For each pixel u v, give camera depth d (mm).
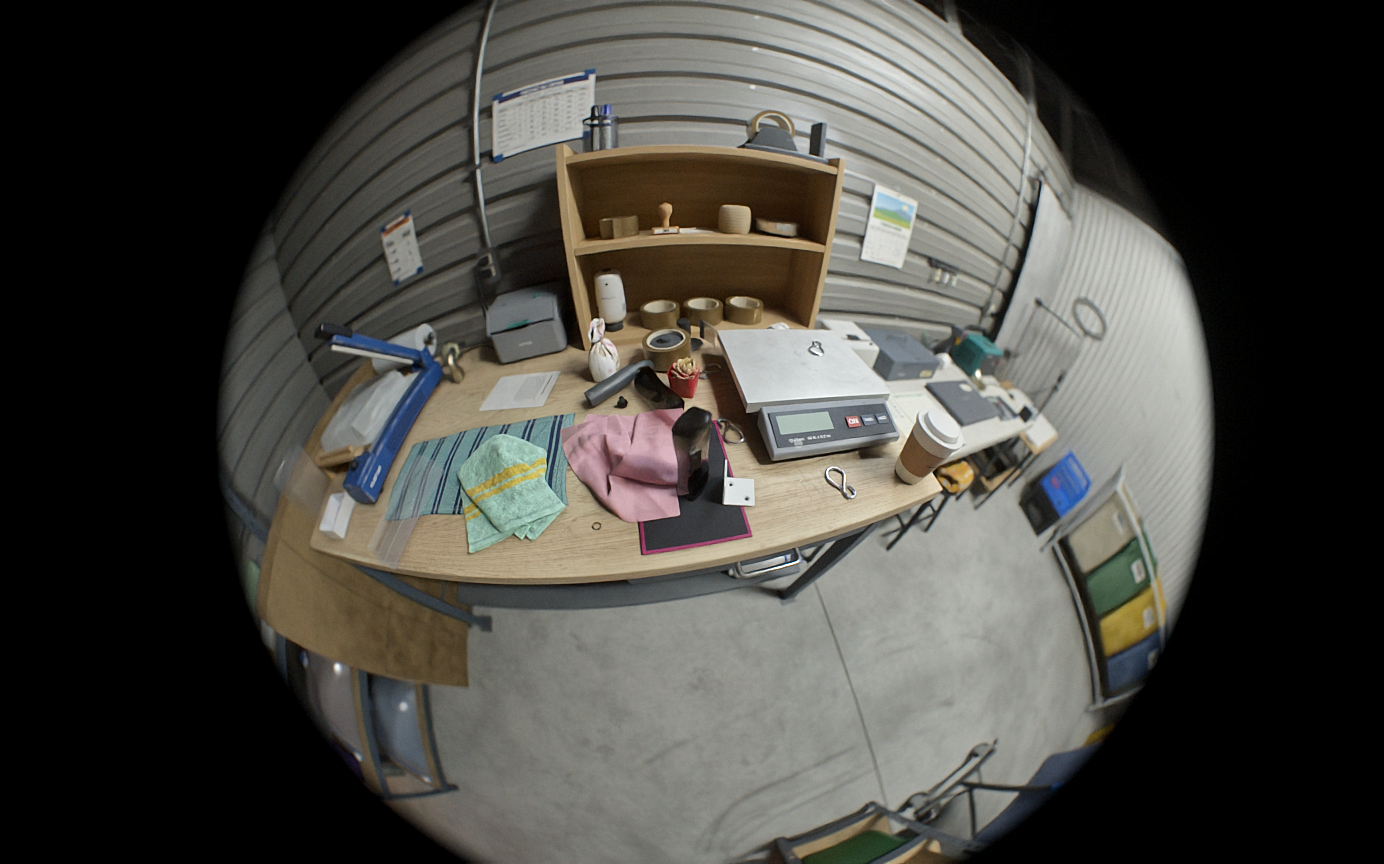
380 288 428
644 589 910
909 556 1181
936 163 518
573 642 879
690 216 623
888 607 1010
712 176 549
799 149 532
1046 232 583
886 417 469
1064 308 890
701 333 668
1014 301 958
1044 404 1183
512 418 491
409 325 574
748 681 828
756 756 592
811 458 456
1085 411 876
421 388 486
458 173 344
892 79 282
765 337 609
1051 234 573
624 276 708
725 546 350
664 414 470
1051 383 1180
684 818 357
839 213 694
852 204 672
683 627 981
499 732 489
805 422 447
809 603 1056
